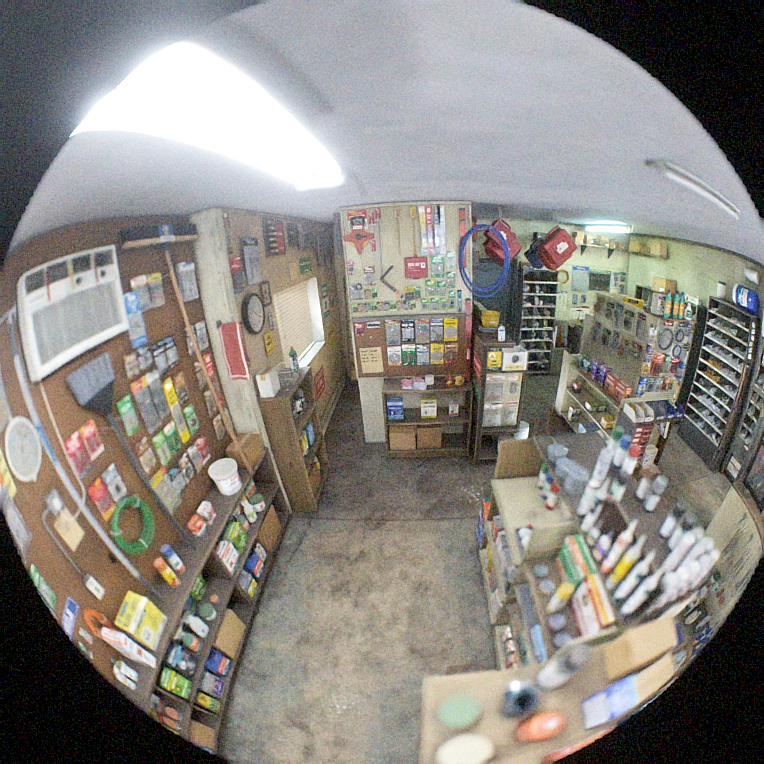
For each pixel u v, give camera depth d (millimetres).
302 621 1951
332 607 2075
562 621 1011
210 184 1192
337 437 4243
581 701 482
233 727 999
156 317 1574
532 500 1829
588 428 3569
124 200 916
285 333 3505
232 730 966
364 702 1370
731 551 1058
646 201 1531
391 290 3221
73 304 875
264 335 2612
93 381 1066
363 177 1645
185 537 1499
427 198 2658
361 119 772
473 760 339
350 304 3296
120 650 691
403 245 3017
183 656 1073
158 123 230
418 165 1422
